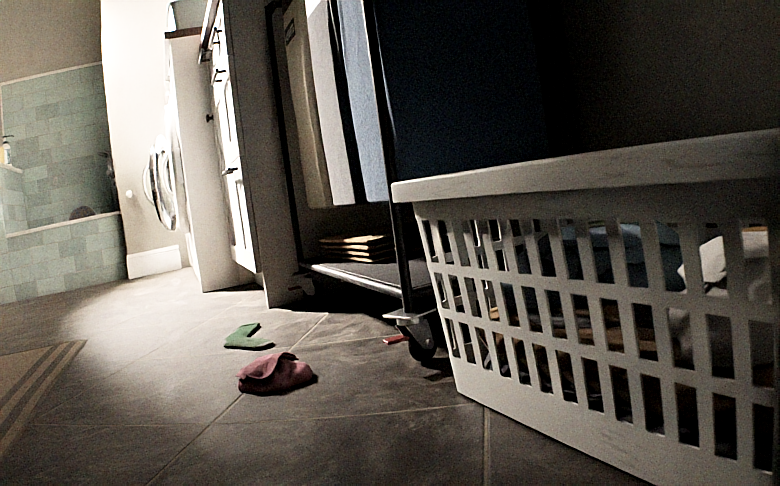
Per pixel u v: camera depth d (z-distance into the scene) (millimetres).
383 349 1121
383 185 1084
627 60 1012
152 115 3620
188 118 2313
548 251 730
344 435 746
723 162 314
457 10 1033
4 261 3378
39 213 4052
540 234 917
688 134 906
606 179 416
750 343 350
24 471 715
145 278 3446
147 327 1755
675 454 442
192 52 2305
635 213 428
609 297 481
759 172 294
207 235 2359
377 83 942
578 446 578
